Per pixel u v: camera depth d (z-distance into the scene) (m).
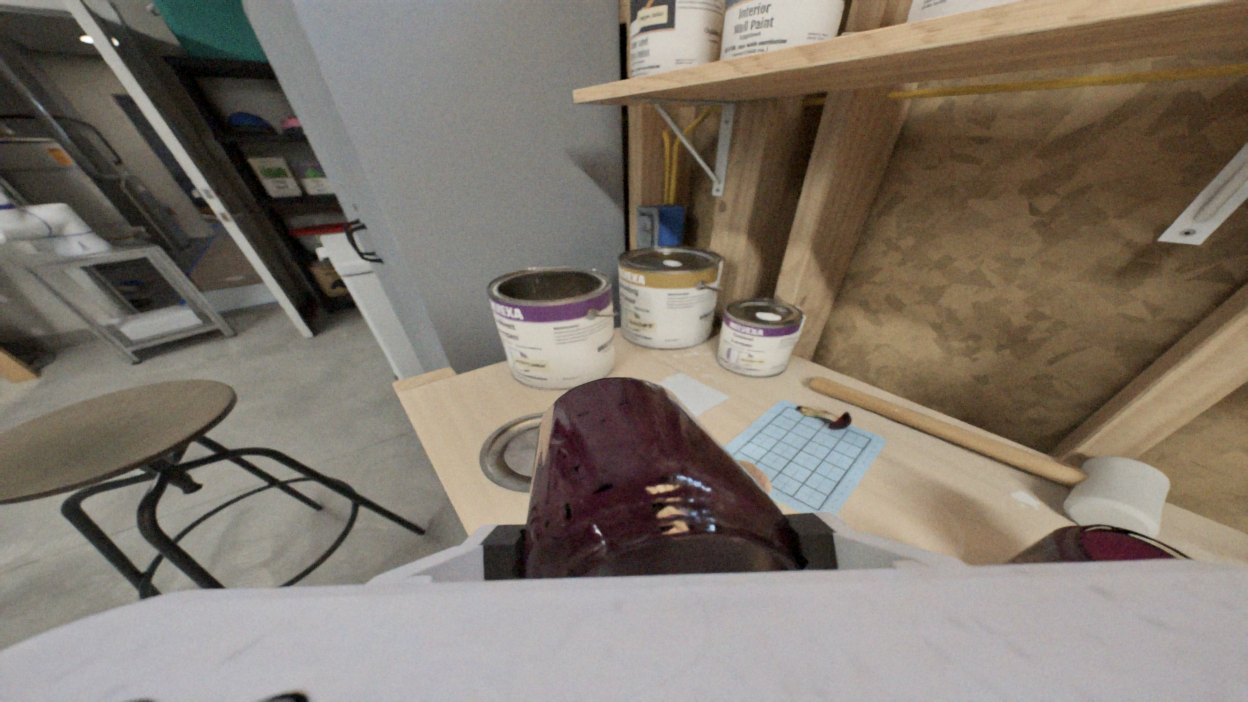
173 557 0.688
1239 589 0.058
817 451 0.459
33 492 0.546
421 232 0.667
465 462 0.458
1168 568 0.064
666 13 0.443
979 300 0.558
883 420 0.511
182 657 0.056
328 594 0.070
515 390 0.590
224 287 3.452
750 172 0.596
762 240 0.686
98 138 4.220
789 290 0.634
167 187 5.115
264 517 1.281
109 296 2.446
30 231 1.810
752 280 0.736
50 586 1.090
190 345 2.432
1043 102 0.435
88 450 0.626
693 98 0.509
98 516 1.298
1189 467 0.470
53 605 1.044
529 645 0.054
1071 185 0.446
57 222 1.894
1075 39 0.233
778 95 0.496
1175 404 0.365
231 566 1.132
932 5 0.283
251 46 1.998
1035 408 0.562
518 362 0.571
